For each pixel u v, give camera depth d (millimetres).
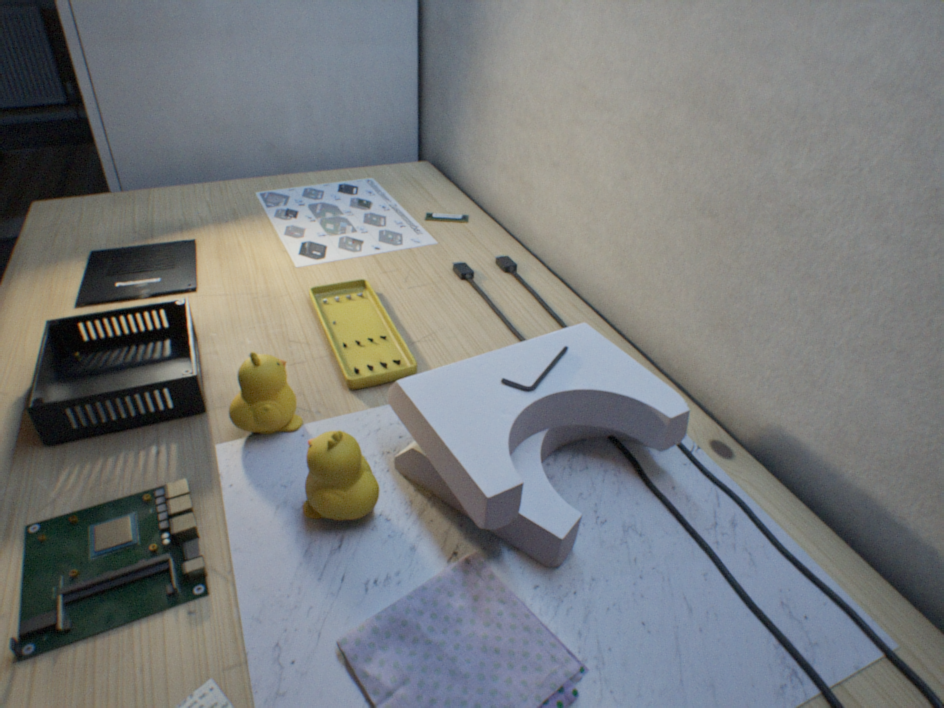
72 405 514
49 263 798
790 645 405
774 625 417
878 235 421
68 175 3277
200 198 997
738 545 477
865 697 383
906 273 409
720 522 496
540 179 837
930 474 420
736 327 564
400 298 764
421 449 491
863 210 428
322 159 1177
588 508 502
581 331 572
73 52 924
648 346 692
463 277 807
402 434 563
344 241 887
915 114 381
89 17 907
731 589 445
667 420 480
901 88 386
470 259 860
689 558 466
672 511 499
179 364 624
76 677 370
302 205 989
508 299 774
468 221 968
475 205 1024
